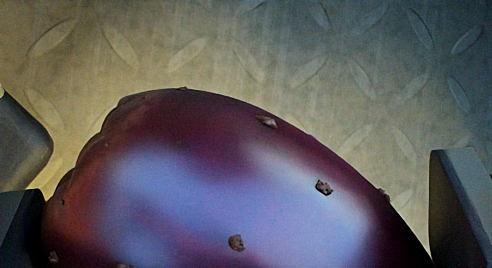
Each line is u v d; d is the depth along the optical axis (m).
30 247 0.124
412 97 0.433
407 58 0.426
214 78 0.380
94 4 0.346
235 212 0.114
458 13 0.435
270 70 0.392
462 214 0.117
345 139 0.420
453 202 0.122
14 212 0.123
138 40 0.359
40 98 0.344
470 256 0.114
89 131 0.358
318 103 0.408
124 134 0.116
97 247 0.115
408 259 0.129
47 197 0.356
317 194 0.121
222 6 0.374
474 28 0.442
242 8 0.378
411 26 0.423
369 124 0.425
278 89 0.397
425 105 0.438
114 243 0.114
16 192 0.129
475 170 0.126
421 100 0.436
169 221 0.113
